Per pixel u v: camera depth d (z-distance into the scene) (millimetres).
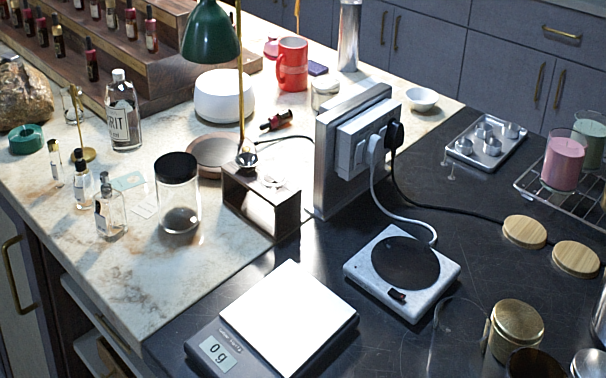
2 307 1478
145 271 863
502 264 905
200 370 721
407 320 787
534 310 753
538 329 726
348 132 915
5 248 1076
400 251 880
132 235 930
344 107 962
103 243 912
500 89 2681
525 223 974
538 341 722
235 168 980
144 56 1247
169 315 794
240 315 761
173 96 1293
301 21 3506
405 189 1065
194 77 1324
